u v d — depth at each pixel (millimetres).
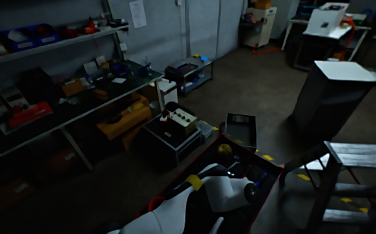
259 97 3083
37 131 1461
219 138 1260
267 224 1576
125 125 2000
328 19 3007
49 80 1707
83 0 1951
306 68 3684
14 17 1629
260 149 2217
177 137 2042
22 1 1624
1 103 1590
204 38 3727
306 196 1748
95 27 2065
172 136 2058
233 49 4795
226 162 1124
